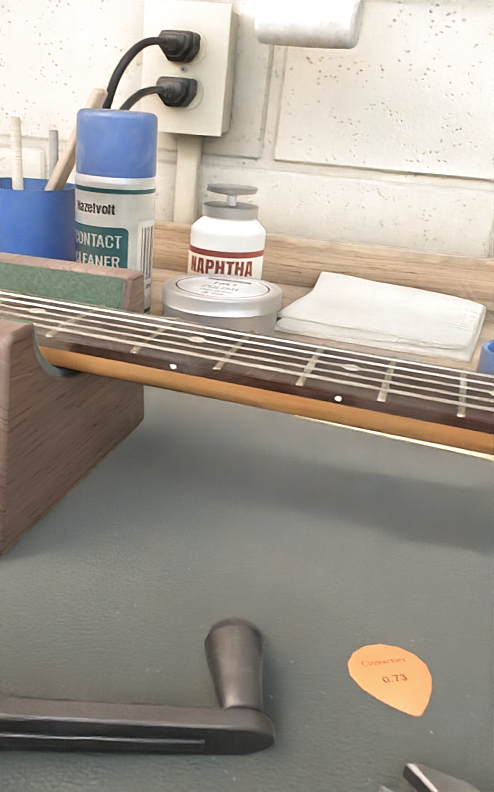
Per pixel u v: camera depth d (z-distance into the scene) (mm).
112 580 256
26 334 240
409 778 185
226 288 529
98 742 182
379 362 275
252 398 255
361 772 190
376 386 251
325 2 539
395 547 287
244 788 183
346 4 536
